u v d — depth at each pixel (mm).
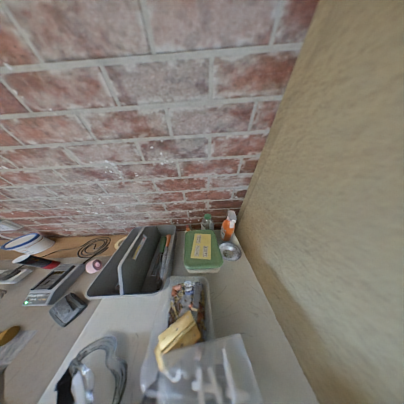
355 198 134
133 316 322
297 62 190
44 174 353
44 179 367
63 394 214
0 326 328
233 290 368
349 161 136
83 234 674
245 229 465
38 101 225
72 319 323
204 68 198
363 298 134
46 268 475
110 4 153
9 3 151
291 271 240
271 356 248
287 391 212
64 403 207
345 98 135
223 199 463
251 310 320
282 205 250
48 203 454
